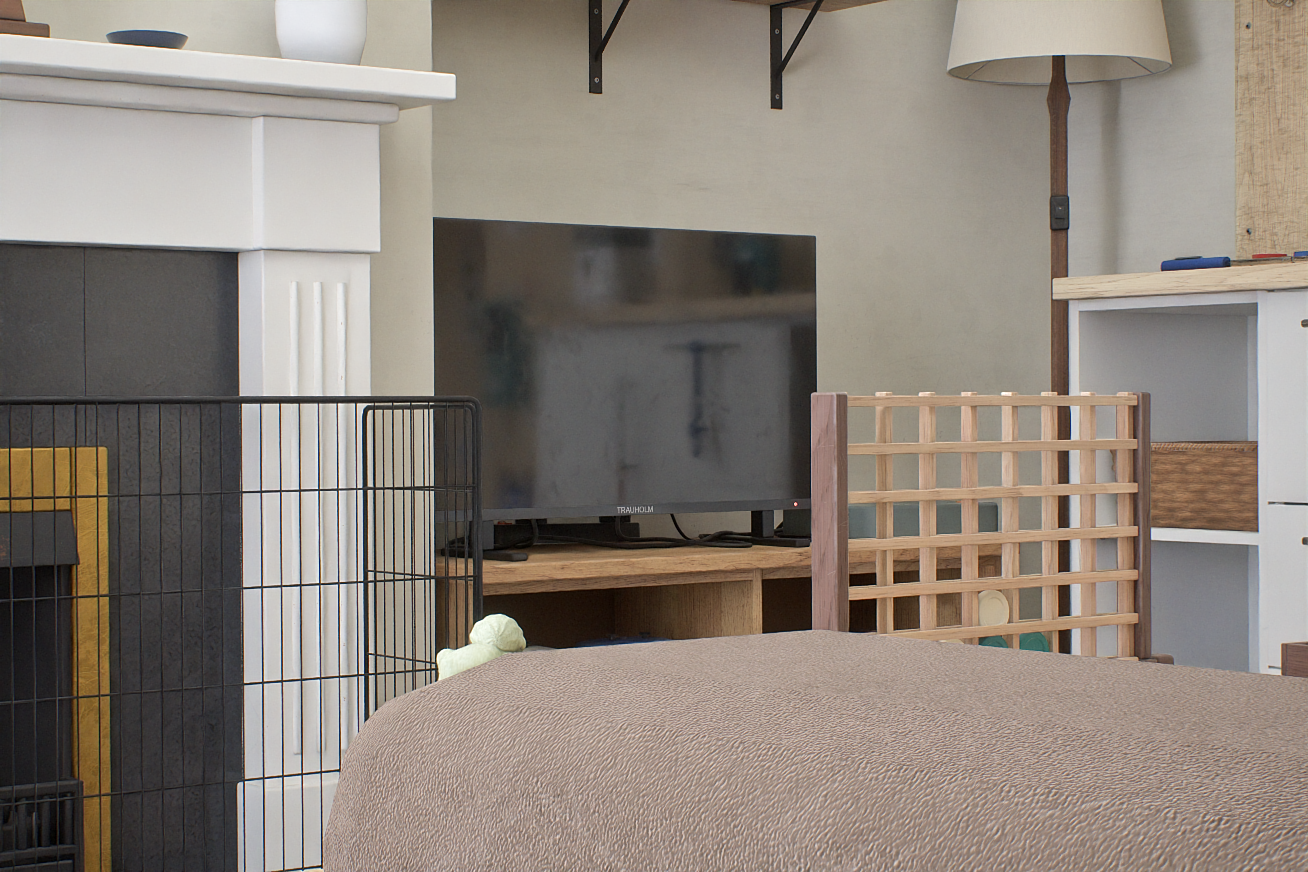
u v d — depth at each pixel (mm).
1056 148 4383
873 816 425
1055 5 4217
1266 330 3762
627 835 472
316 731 3275
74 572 3127
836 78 4384
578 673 539
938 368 4534
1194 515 3934
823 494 1616
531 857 493
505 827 503
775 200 4302
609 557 3618
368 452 3320
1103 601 4104
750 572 3773
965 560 1701
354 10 3220
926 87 4513
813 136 4353
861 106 4419
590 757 492
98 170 3098
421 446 3468
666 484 3791
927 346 4518
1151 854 378
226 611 3268
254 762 3257
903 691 487
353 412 3305
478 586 3072
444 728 536
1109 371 4110
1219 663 4277
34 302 3107
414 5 3458
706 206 4212
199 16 3262
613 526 3983
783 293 3927
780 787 447
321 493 3271
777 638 602
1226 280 3778
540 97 4008
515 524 3861
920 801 421
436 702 547
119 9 3194
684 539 3868
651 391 3773
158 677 3210
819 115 4361
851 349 4408
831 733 459
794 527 4083
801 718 472
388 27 3433
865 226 4427
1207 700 469
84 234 3087
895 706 465
